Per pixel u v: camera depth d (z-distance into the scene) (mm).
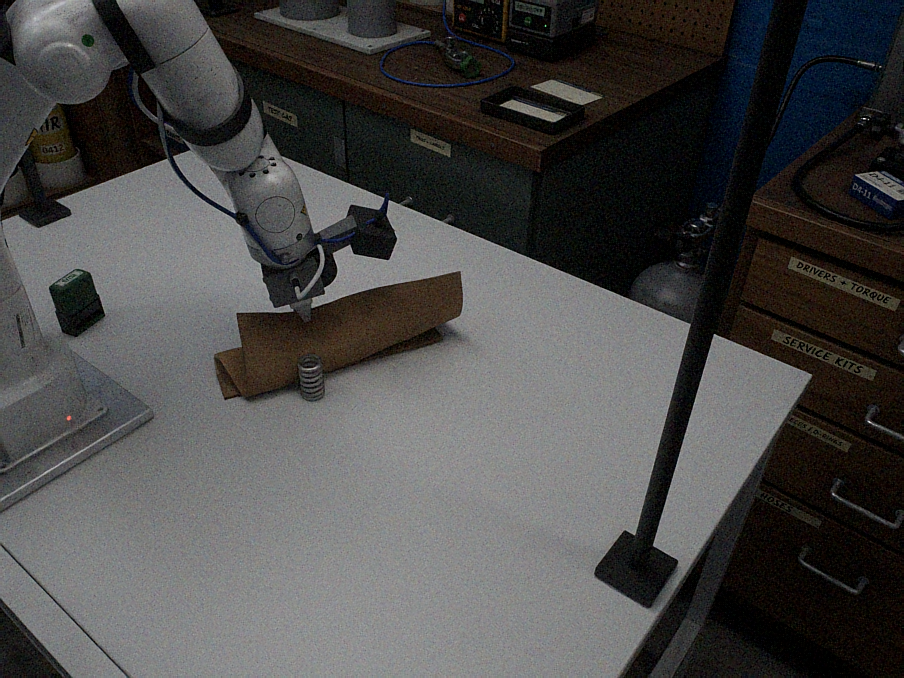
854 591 1231
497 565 751
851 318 1068
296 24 1646
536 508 809
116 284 1118
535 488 831
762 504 1321
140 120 2118
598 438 895
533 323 1072
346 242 908
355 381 963
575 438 894
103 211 1289
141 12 665
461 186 1361
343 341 956
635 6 1669
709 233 1342
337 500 810
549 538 779
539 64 1518
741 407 945
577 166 1324
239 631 687
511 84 1421
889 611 1247
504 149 1237
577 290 1141
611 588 734
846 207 1067
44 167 2070
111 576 727
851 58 1369
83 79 671
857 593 1231
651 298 1384
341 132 1510
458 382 967
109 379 929
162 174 1405
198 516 787
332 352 950
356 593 722
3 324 765
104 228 1244
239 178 820
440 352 1014
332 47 1565
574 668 668
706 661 1485
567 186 1326
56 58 652
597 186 1414
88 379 928
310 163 1623
